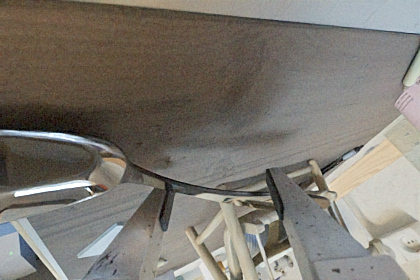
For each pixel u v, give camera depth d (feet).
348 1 0.388
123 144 0.379
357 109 0.817
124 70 0.279
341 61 0.507
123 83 0.292
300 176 1.230
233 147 0.581
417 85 0.865
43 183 0.347
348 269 0.241
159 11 0.247
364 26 0.465
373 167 1.787
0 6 0.185
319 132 0.813
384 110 1.005
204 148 0.516
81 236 0.561
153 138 0.404
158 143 0.422
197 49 0.305
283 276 2.955
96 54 0.249
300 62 0.438
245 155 0.657
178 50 0.293
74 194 0.373
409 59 0.688
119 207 0.539
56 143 0.302
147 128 0.377
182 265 1.655
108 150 0.331
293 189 0.381
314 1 0.352
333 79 0.555
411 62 0.714
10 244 4.086
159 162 0.472
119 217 0.579
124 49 0.259
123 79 0.288
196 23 0.276
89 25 0.225
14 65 0.221
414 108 0.897
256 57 0.370
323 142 0.936
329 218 0.316
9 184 0.320
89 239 0.595
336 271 0.240
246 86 0.416
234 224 0.696
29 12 0.196
